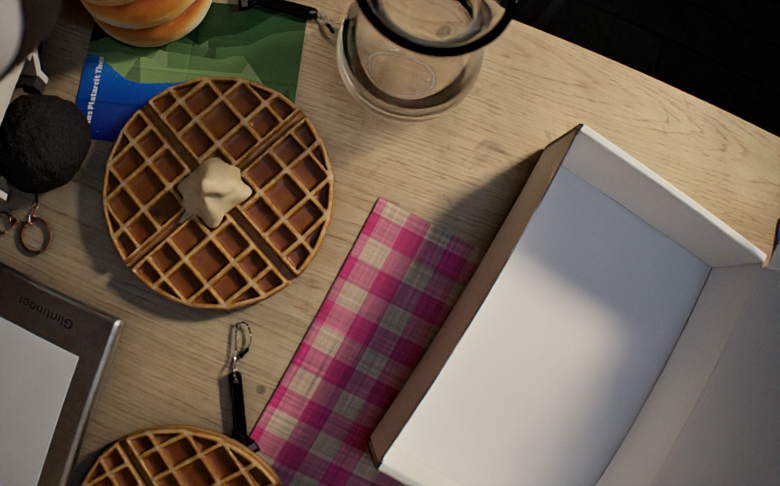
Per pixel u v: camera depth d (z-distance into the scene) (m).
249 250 0.474
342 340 0.476
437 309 0.481
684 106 0.518
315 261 0.490
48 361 0.449
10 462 0.430
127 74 0.520
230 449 0.439
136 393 0.467
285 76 0.520
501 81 0.521
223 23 0.529
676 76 1.472
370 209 0.499
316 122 0.513
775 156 0.509
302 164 0.493
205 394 0.468
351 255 0.490
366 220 0.497
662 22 1.502
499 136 0.511
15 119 0.442
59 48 0.525
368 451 0.458
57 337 0.454
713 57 1.484
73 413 0.441
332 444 0.459
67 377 0.446
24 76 0.472
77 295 0.483
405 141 0.510
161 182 0.488
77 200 0.498
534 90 0.520
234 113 0.495
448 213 0.498
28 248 0.487
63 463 0.432
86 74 0.520
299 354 0.474
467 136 0.511
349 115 0.514
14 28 0.213
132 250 0.479
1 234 0.492
